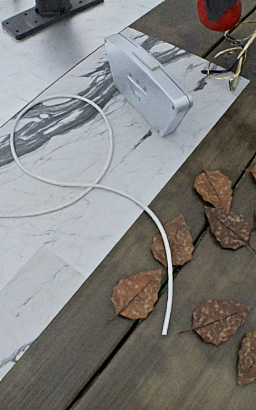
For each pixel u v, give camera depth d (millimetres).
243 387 270
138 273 322
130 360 284
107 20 596
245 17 532
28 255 331
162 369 280
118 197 360
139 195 361
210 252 330
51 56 547
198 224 345
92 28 584
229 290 312
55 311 305
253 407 261
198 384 273
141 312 300
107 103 426
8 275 321
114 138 398
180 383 274
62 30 584
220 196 355
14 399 268
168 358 284
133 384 274
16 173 377
